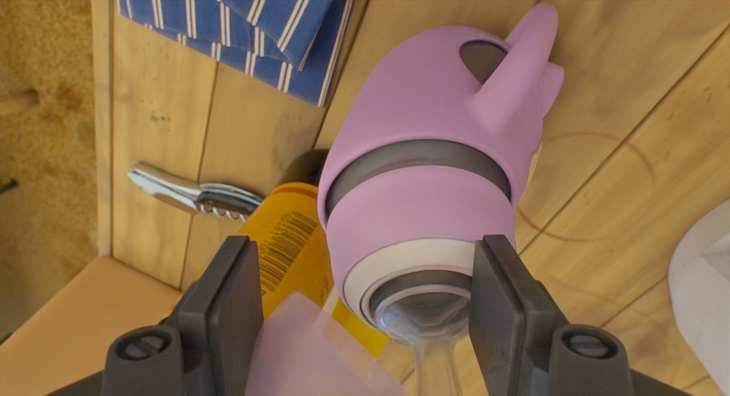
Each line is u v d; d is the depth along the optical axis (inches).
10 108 57.82
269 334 8.18
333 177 6.39
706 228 9.55
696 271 9.40
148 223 16.20
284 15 9.85
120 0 11.24
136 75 12.60
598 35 8.55
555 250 11.51
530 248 11.71
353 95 10.85
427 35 7.88
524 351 3.79
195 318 3.70
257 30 10.41
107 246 17.84
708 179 9.38
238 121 12.37
